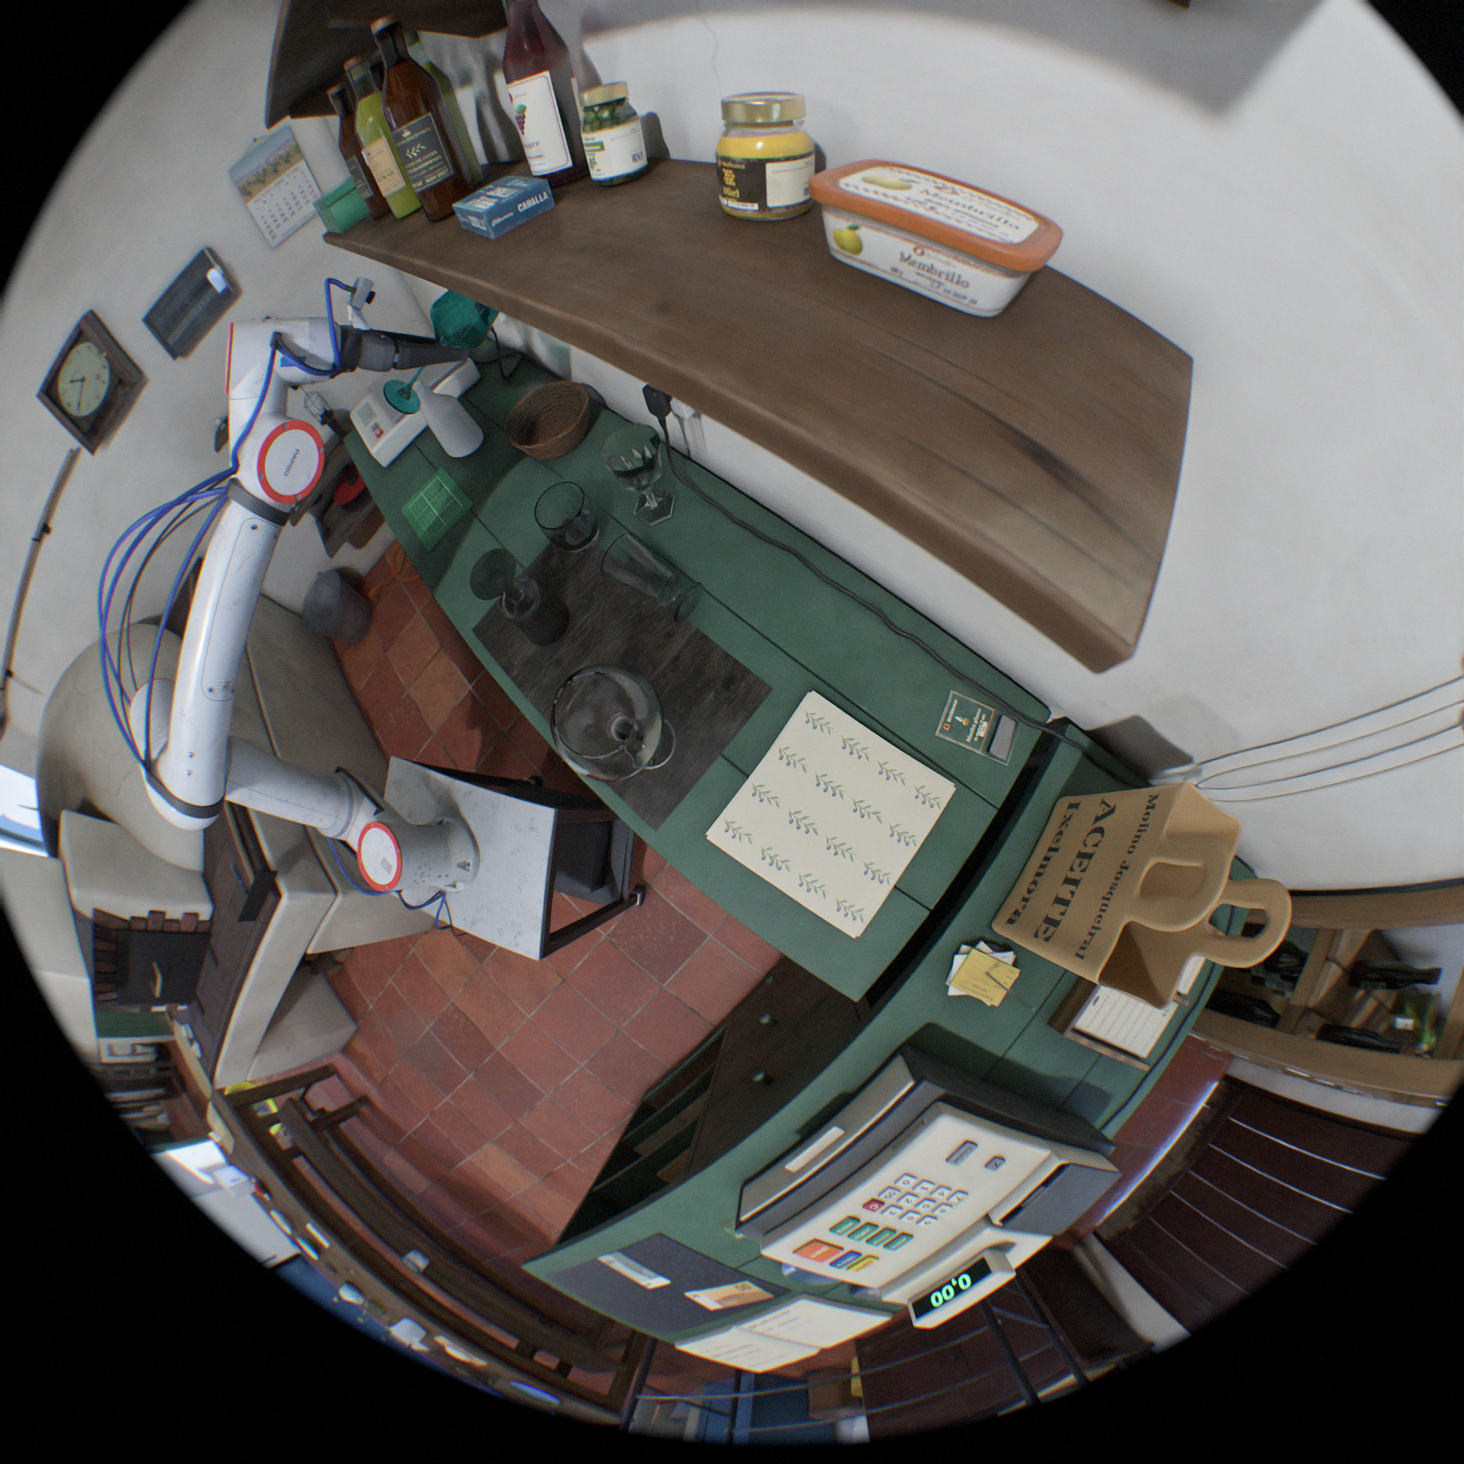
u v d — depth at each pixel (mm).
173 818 168
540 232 263
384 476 859
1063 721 657
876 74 181
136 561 602
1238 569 274
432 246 291
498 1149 785
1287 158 65
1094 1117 330
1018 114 159
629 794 603
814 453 172
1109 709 546
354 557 1686
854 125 225
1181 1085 771
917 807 579
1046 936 374
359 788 578
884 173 192
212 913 432
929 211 169
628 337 194
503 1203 621
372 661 1614
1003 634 609
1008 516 151
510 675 671
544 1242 526
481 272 244
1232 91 60
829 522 707
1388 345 79
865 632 690
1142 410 176
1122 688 497
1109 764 576
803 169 213
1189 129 98
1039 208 204
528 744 1494
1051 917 392
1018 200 209
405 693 1560
